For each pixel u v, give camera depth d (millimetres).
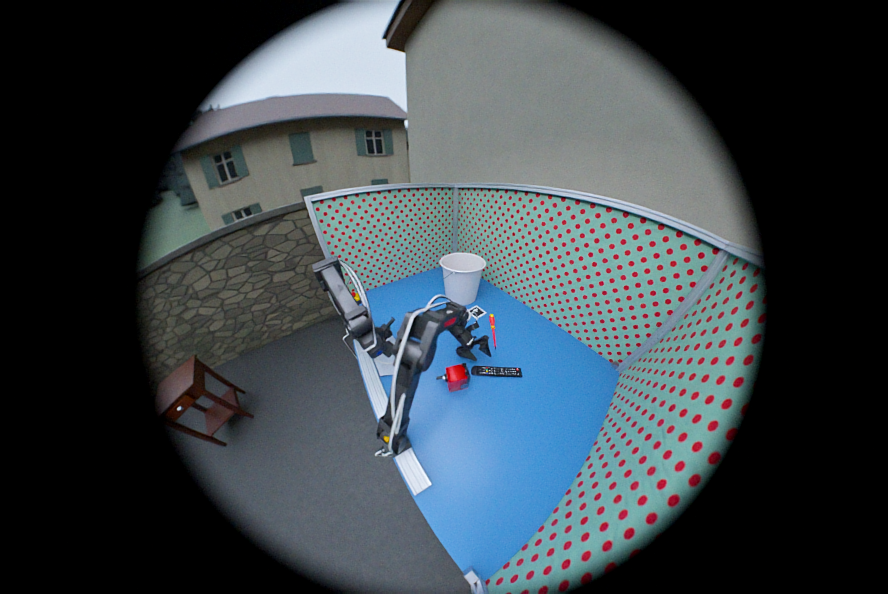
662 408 210
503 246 976
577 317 724
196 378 495
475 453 399
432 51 721
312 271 1612
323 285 474
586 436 391
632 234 409
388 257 1097
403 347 318
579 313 708
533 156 736
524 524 224
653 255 369
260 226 1040
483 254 1156
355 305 430
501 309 963
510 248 938
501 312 941
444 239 1304
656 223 327
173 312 602
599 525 115
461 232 1264
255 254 1114
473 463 375
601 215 479
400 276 1242
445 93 920
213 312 963
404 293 1096
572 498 233
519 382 592
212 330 996
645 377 357
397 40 764
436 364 668
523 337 784
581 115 437
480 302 1019
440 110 1062
